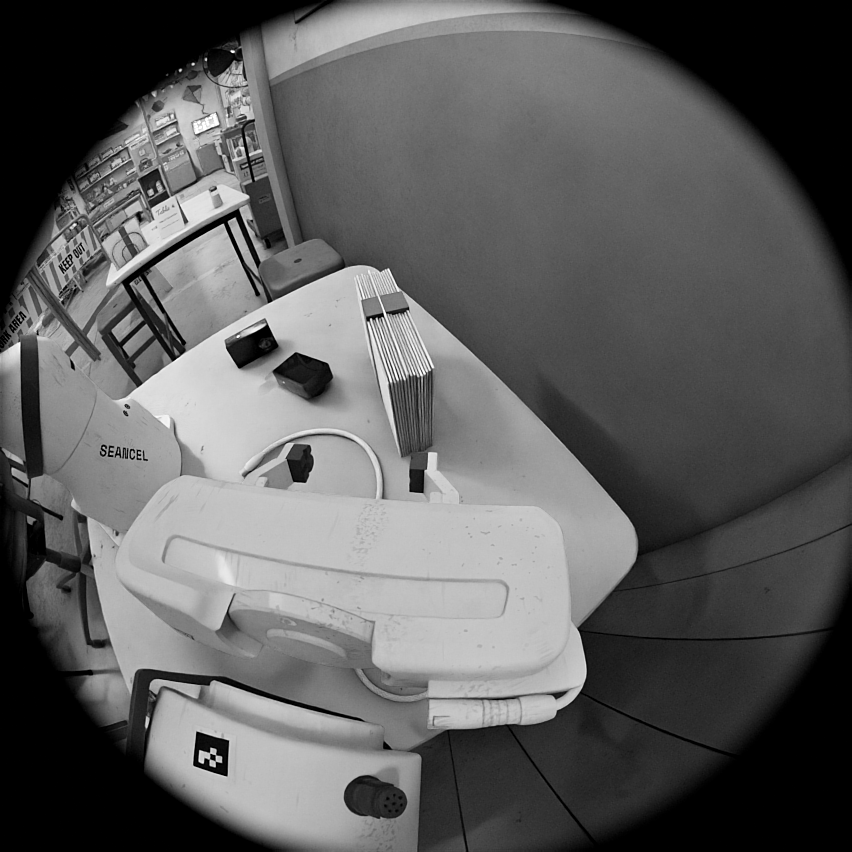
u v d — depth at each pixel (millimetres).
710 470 477
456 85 381
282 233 2026
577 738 307
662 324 432
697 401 443
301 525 121
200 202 868
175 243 709
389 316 250
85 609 623
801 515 254
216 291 1668
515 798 244
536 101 319
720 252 276
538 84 289
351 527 123
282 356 391
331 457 322
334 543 116
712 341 365
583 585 259
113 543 253
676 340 424
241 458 318
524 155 421
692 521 570
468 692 83
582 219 433
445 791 341
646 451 611
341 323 420
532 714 74
